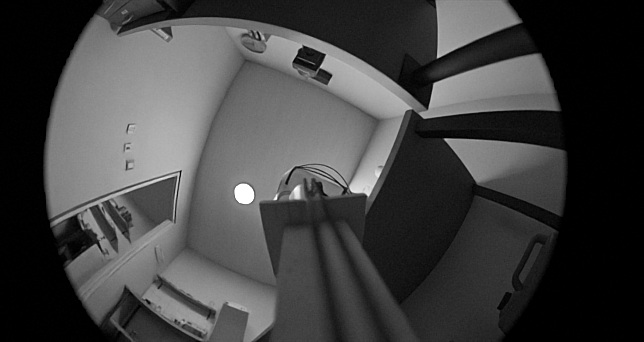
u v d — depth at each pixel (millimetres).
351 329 61
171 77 748
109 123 342
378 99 1343
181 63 761
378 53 210
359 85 1278
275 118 1827
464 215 420
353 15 192
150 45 377
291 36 217
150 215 1924
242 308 1320
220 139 1821
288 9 185
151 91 621
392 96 1143
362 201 236
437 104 818
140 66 405
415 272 443
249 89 1740
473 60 76
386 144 1475
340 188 682
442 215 400
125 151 558
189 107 1174
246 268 2176
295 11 187
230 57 1340
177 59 694
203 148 1809
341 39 203
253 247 2104
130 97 451
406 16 189
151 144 845
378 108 1536
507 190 222
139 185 796
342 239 72
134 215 1613
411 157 353
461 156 558
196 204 1943
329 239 185
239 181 1927
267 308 1736
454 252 399
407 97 240
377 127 1833
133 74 384
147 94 596
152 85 602
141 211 1844
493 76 226
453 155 364
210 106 1536
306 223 233
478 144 444
